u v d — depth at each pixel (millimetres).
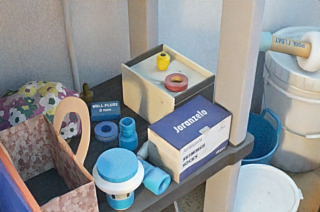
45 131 939
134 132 1021
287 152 1742
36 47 1089
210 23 1466
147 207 925
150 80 1068
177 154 918
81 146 810
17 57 1068
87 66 1220
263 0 829
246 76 920
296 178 1777
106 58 1252
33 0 1019
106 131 1089
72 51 1137
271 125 1637
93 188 789
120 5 1190
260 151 1733
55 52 1130
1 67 1053
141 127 1099
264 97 1662
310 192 1723
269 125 1649
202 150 966
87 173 798
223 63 952
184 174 964
